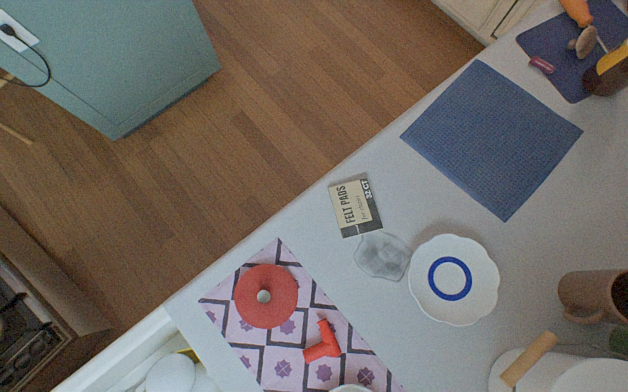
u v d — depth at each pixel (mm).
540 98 615
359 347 507
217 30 1767
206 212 1506
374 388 492
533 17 662
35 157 1591
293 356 505
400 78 1672
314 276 537
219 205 1514
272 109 1637
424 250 526
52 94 1145
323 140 1589
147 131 1618
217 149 1586
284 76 1686
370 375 497
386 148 593
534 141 590
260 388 495
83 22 1036
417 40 1731
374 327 516
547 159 580
